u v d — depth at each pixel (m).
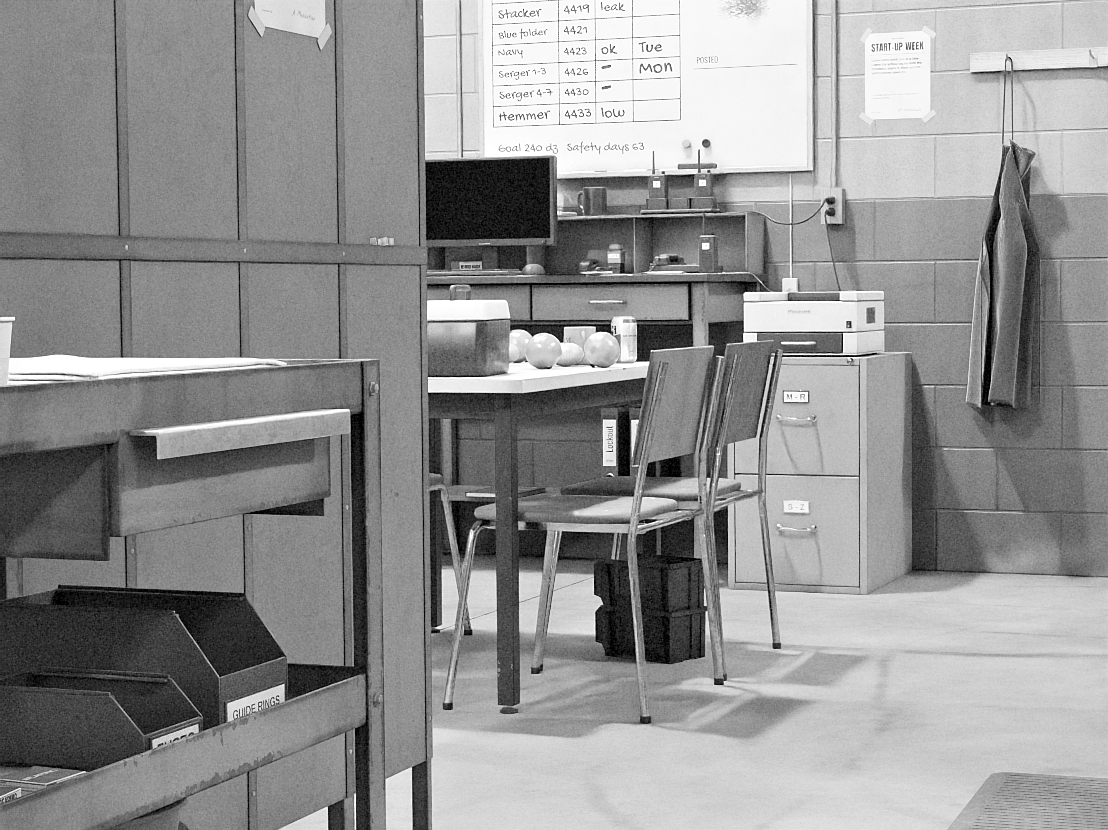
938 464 7.362
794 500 6.893
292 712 2.198
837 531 6.849
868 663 5.583
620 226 7.710
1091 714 4.891
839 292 7.166
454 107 7.925
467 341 5.005
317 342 3.375
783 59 7.460
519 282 7.153
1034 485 7.251
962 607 6.544
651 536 5.906
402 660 3.664
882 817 3.957
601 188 7.550
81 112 2.785
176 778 1.998
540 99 7.785
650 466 5.896
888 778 4.272
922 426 7.374
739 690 5.224
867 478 6.813
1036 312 7.218
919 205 7.338
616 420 7.415
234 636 2.336
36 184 2.698
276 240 3.253
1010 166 7.133
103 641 2.234
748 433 5.689
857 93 7.393
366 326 3.528
